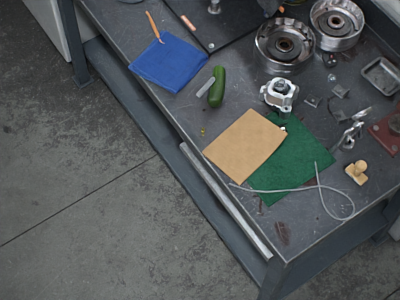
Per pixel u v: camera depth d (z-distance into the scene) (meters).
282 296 2.298
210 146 1.826
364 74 1.940
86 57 2.831
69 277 2.544
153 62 1.966
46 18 2.885
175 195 2.725
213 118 1.880
